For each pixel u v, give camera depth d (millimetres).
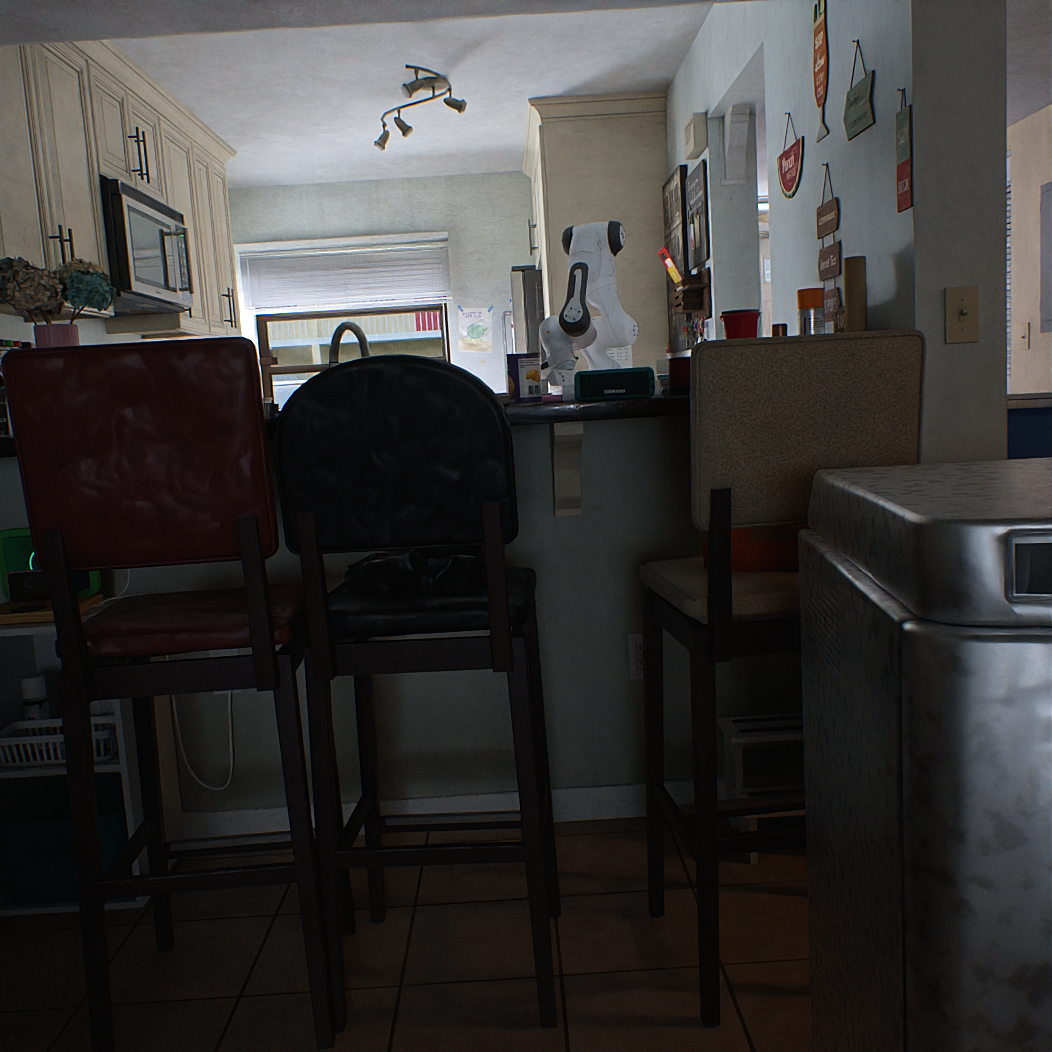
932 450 2152
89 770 1697
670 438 2521
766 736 2427
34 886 2318
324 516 1651
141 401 1560
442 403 1596
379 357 1586
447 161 6075
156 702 2473
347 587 1821
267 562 2546
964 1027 888
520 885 2309
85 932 1715
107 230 3736
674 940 2042
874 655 1012
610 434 2517
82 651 1640
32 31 2697
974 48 2051
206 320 4932
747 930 2063
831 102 2551
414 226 6497
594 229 3470
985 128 2071
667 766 2627
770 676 2601
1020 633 840
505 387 6633
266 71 4237
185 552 1621
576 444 2309
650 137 4964
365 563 1838
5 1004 1964
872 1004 1101
